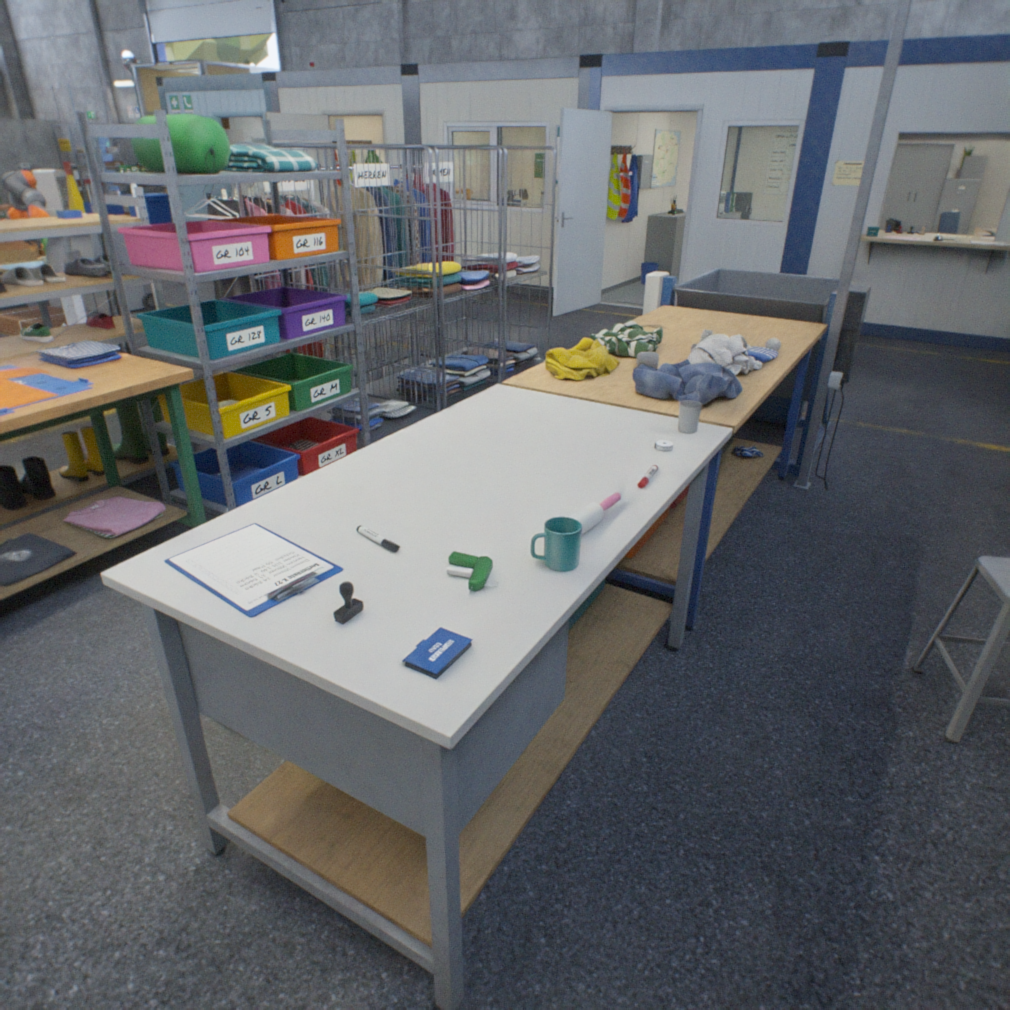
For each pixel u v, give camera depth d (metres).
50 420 2.565
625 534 1.690
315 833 1.750
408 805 1.400
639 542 2.963
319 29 16.226
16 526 3.124
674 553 2.978
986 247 6.341
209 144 2.837
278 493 1.868
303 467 3.705
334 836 1.743
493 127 8.569
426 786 1.260
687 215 7.798
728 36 12.241
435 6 14.655
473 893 1.614
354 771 1.456
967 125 6.325
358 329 3.747
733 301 4.018
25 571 2.773
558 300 7.952
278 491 1.878
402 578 1.508
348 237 3.532
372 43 15.686
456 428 2.311
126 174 2.828
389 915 1.565
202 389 3.556
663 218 9.796
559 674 1.701
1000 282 6.622
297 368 4.016
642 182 9.269
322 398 3.689
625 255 9.574
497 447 2.169
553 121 8.173
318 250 3.432
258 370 3.828
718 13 12.189
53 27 20.623
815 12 11.508
